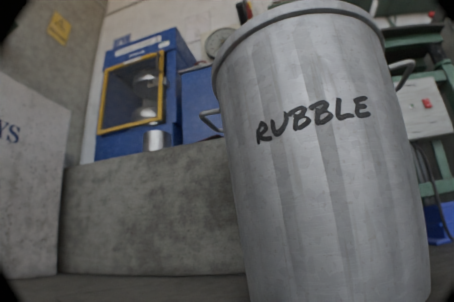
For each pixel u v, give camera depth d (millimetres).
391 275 221
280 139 284
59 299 395
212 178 672
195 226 646
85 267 699
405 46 728
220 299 388
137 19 1991
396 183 249
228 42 355
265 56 313
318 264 239
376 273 221
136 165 752
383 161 253
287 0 1220
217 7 1771
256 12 1655
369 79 280
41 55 1423
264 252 286
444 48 779
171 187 698
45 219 677
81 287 511
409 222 241
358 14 303
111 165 779
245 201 323
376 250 226
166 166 722
